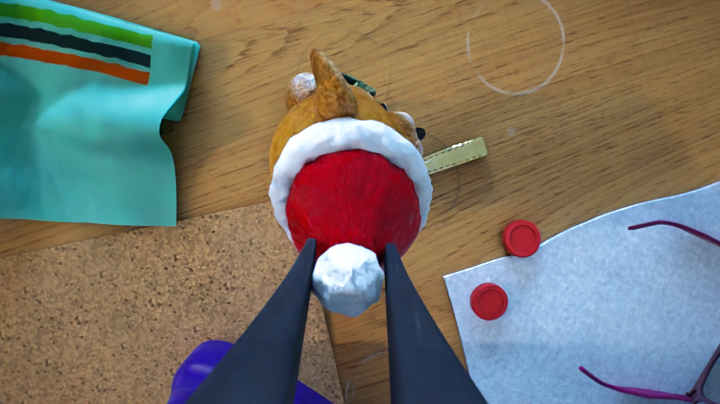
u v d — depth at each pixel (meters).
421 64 0.332
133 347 0.329
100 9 0.307
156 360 0.332
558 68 0.342
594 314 0.360
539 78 0.341
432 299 0.351
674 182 0.360
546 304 0.356
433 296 0.350
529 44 0.338
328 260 0.148
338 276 0.143
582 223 0.354
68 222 0.319
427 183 0.196
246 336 0.119
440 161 0.337
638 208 0.355
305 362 0.343
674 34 0.348
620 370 0.367
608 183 0.355
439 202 0.343
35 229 0.318
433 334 0.125
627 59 0.346
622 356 0.366
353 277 0.143
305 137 0.178
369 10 0.324
